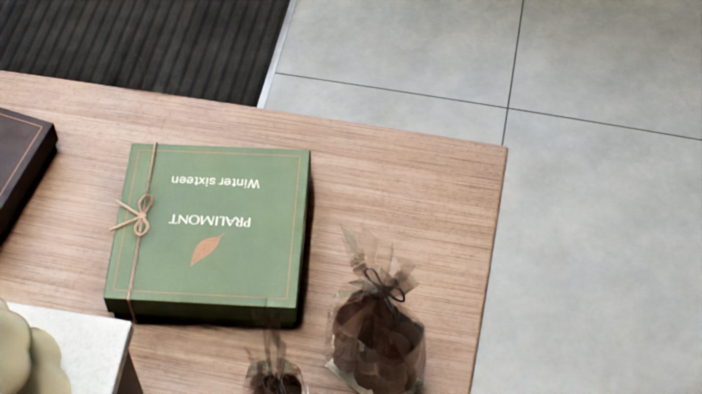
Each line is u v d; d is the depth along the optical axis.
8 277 1.044
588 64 2.230
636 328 1.919
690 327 1.919
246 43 2.258
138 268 1.003
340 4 2.313
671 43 2.261
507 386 1.864
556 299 1.950
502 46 2.253
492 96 2.186
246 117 1.142
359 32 2.273
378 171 1.107
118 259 1.008
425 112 2.165
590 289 1.960
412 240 1.065
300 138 1.128
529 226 2.029
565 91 2.193
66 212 1.082
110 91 1.161
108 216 1.080
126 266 1.004
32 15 2.305
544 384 1.865
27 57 2.244
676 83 2.206
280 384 0.838
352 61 2.232
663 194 2.065
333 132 1.132
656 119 2.158
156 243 1.016
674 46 2.257
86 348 0.871
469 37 2.266
